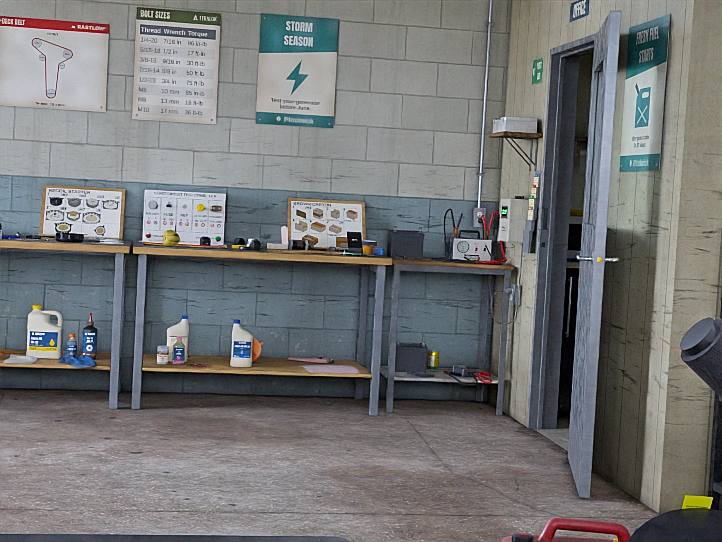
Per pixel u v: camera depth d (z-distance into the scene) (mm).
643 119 5485
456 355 7763
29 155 7297
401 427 6758
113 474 5315
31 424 6304
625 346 5587
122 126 7367
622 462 5564
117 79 7347
